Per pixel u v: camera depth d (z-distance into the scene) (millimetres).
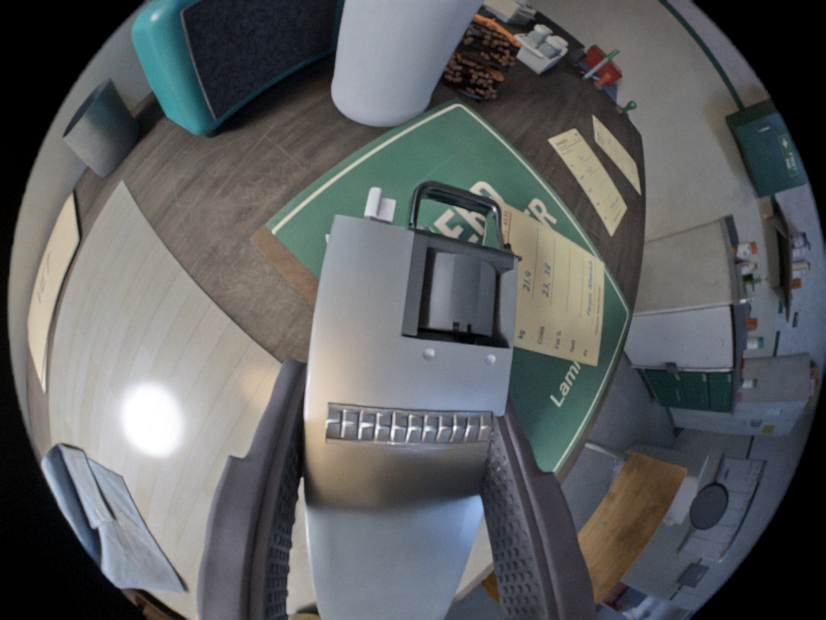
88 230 82
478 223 172
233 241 141
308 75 165
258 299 145
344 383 67
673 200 823
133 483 80
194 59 52
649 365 1211
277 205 152
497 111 226
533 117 246
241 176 144
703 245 711
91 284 86
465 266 81
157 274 118
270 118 153
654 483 308
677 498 682
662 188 834
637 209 311
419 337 114
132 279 108
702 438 1501
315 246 138
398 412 70
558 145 250
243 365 137
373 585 59
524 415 169
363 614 54
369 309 71
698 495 550
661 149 679
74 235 67
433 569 66
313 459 62
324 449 64
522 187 190
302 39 110
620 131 359
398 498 67
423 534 68
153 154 113
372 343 71
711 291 603
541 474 60
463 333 90
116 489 64
